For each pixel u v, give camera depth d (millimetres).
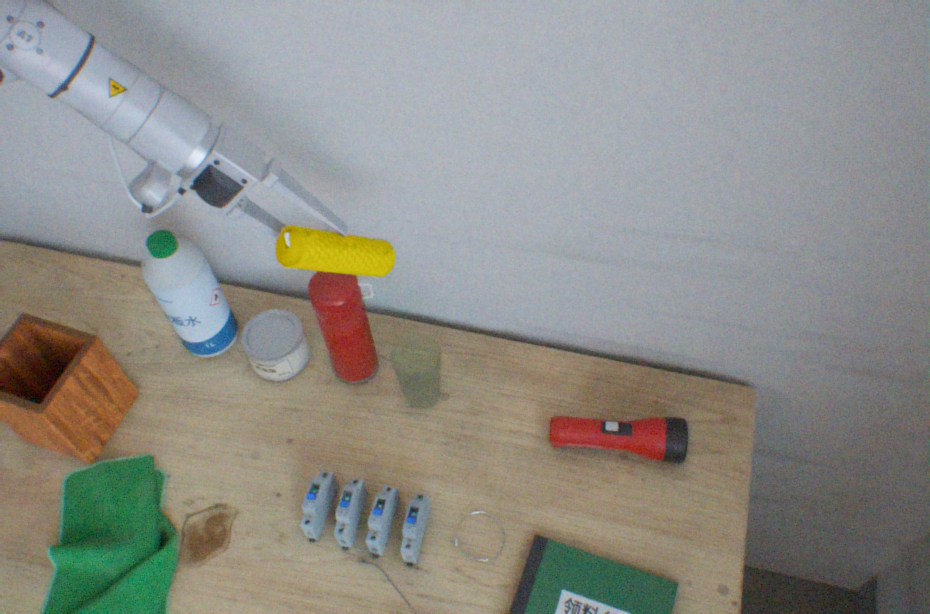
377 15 867
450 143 995
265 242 1270
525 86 895
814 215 944
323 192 1133
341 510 1065
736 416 1197
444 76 912
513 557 1092
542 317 1249
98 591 1082
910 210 903
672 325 1184
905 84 780
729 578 1069
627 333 1228
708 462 1159
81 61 754
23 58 729
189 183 856
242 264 1339
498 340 1282
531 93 901
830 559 1712
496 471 1161
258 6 897
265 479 1165
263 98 1012
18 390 1166
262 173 870
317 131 1036
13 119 1173
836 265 1002
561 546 1084
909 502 1434
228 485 1162
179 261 1124
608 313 1199
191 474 1173
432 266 1212
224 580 1087
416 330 1297
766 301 1089
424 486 1152
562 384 1235
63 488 1164
